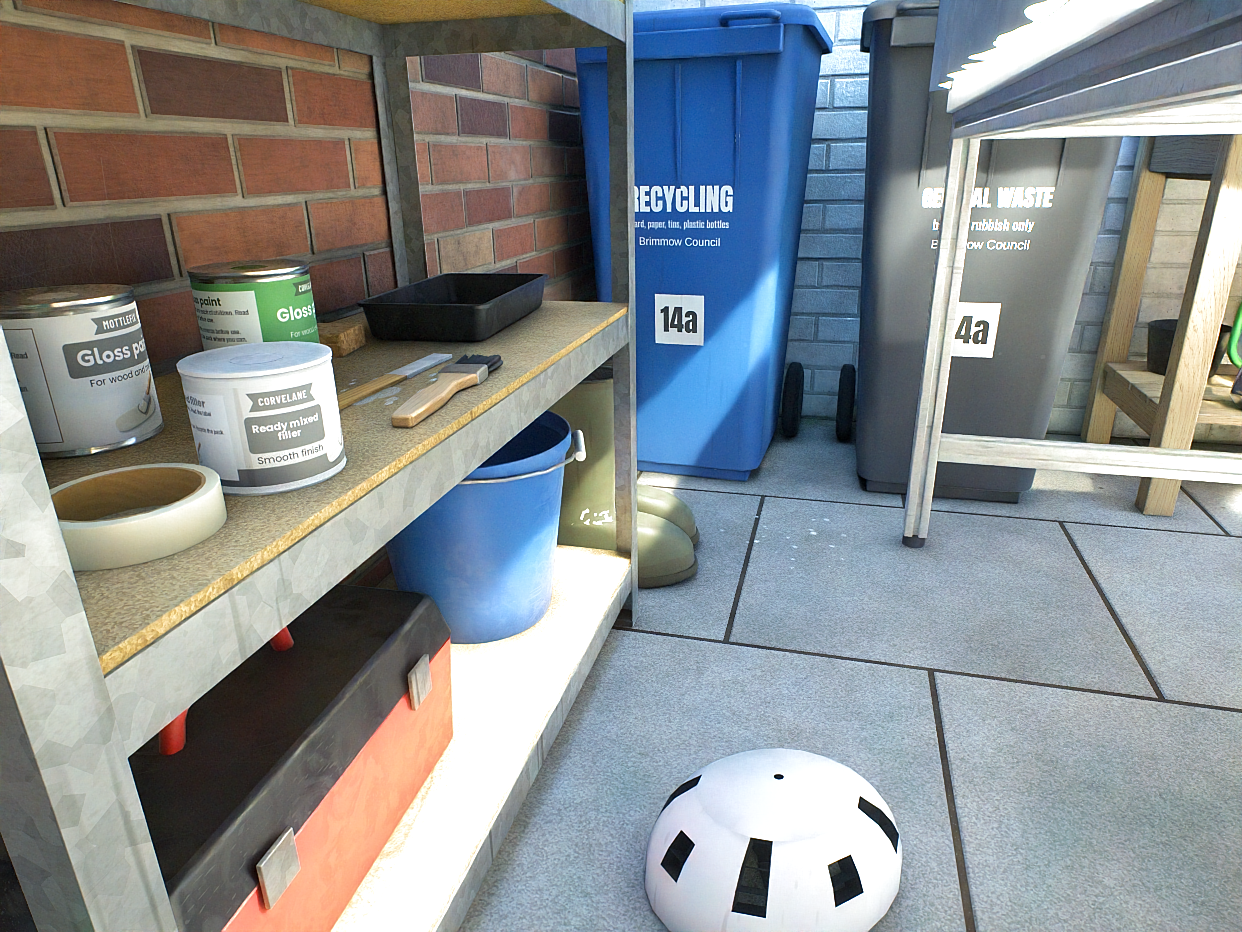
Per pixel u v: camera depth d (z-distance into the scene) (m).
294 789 0.594
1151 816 0.920
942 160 1.512
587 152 1.699
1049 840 0.890
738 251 1.674
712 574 1.474
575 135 1.943
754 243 1.658
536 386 0.800
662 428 1.889
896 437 1.745
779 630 1.295
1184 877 0.842
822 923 0.742
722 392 1.807
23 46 0.644
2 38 0.628
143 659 0.355
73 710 0.321
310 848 0.612
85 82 0.698
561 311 1.096
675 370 1.822
